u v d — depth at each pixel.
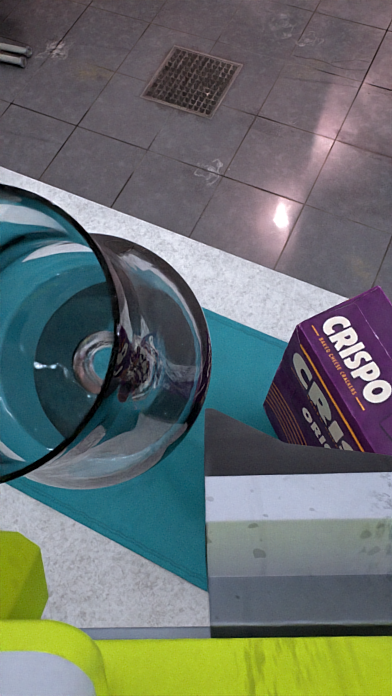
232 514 0.068
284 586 0.068
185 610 0.428
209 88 1.812
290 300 0.534
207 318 0.531
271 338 0.518
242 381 0.502
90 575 0.443
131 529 0.455
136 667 0.058
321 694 0.054
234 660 0.058
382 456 0.086
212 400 0.496
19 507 0.469
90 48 1.900
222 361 0.512
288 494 0.072
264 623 0.062
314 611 0.063
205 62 1.836
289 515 0.067
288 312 0.529
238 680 0.056
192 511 0.458
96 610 0.432
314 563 0.069
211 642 0.061
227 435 0.106
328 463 0.084
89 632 0.068
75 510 0.464
